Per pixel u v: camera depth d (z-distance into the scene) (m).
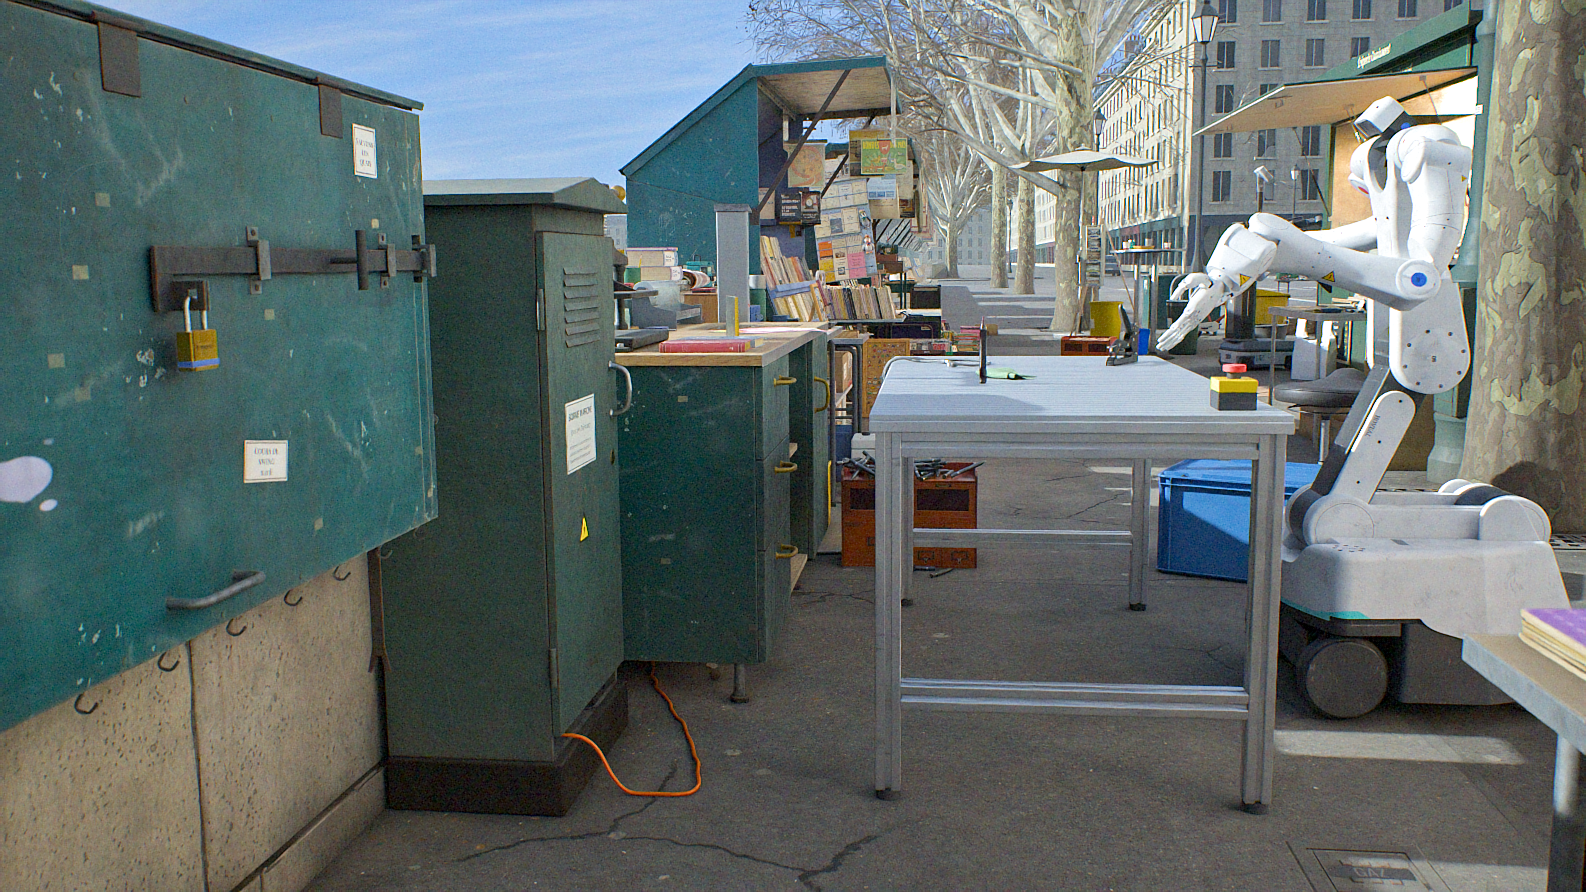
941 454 2.299
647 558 2.899
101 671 1.279
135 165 1.327
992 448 2.288
